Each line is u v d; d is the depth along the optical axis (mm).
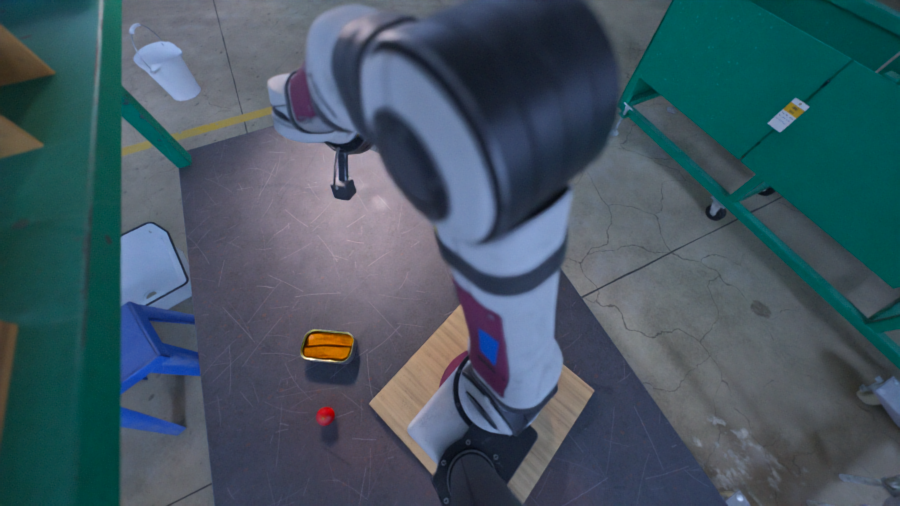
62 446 145
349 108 145
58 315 173
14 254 190
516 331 172
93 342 173
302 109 228
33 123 243
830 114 1233
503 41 78
